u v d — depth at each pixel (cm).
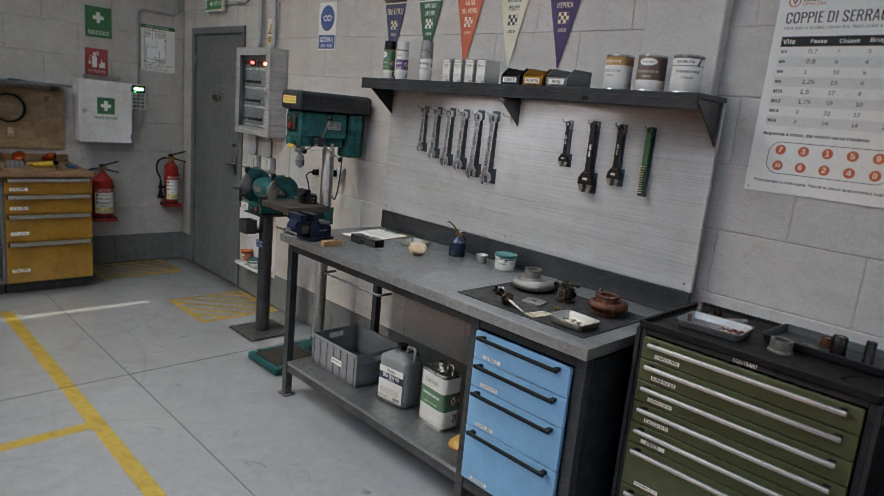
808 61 223.8
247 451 295.7
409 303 385.7
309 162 451.8
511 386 232.7
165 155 592.1
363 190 409.9
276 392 356.9
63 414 313.7
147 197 588.9
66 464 273.8
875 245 214.1
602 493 247.6
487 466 244.3
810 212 227.1
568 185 287.2
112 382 351.1
